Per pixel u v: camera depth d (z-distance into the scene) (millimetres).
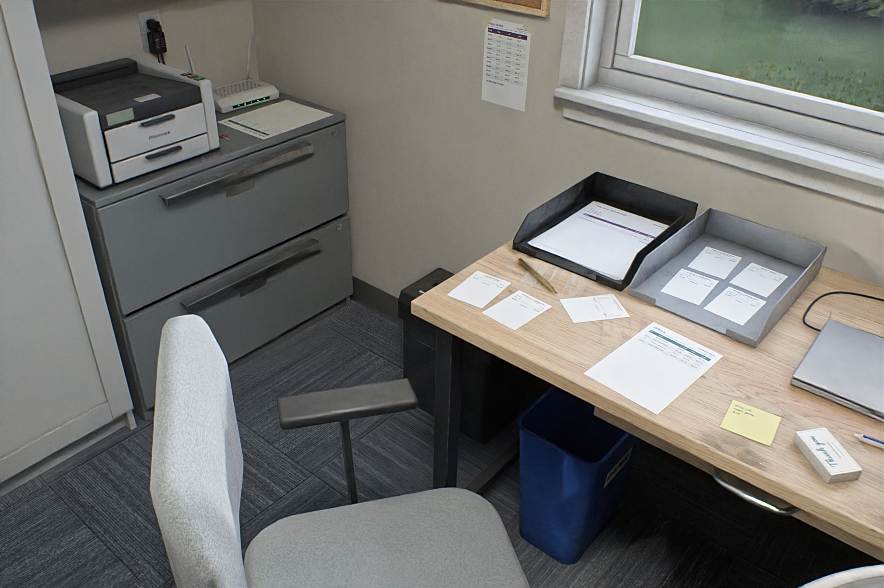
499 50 1918
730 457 1087
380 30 2152
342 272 2613
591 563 1822
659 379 1234
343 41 2266
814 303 1440
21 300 1749
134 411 2225
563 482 1664
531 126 1952
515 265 1531
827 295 1466
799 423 1151
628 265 1531
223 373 1034
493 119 2023
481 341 1329
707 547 1868
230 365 2391
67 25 2034
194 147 1989
